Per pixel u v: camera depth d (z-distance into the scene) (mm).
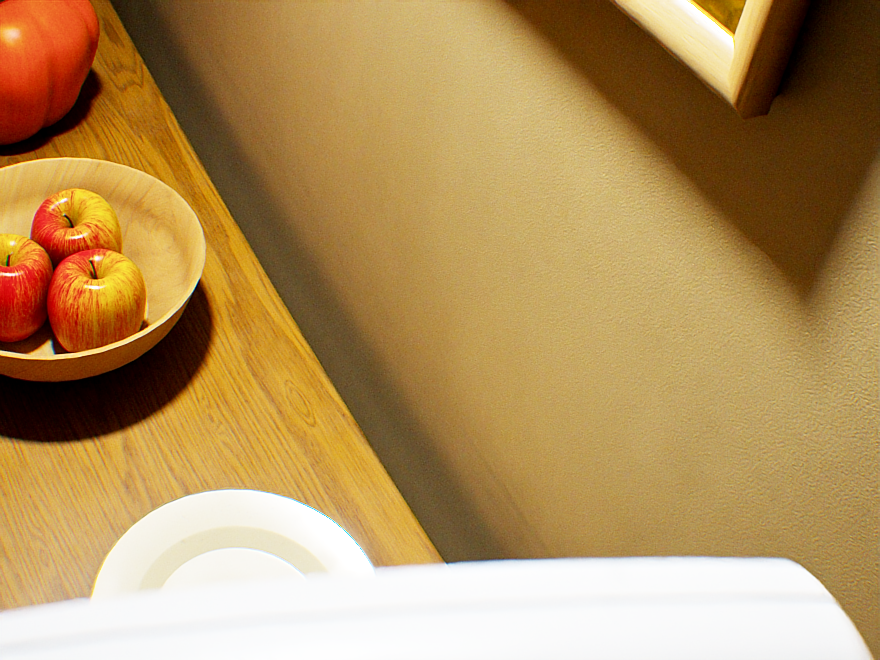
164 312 862
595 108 589
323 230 940
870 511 486
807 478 517
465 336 770
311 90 896
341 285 934
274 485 800
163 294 881
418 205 783
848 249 464
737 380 544
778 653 62
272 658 61
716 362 554
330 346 988
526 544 767
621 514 658
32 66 944
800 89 466
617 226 597
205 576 712
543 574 71
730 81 463
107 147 1038
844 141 452
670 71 532
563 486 707
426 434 861
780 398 521
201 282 934
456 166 726
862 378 474
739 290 528
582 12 578
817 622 65
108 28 1187
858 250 460
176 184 1019
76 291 792
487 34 659
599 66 577
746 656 62
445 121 725
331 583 70
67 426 796
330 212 919
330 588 69
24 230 894
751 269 518
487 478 792
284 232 1021
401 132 780
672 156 546
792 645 63
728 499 571
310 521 747
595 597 67
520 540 773
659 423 606
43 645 64
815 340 493
